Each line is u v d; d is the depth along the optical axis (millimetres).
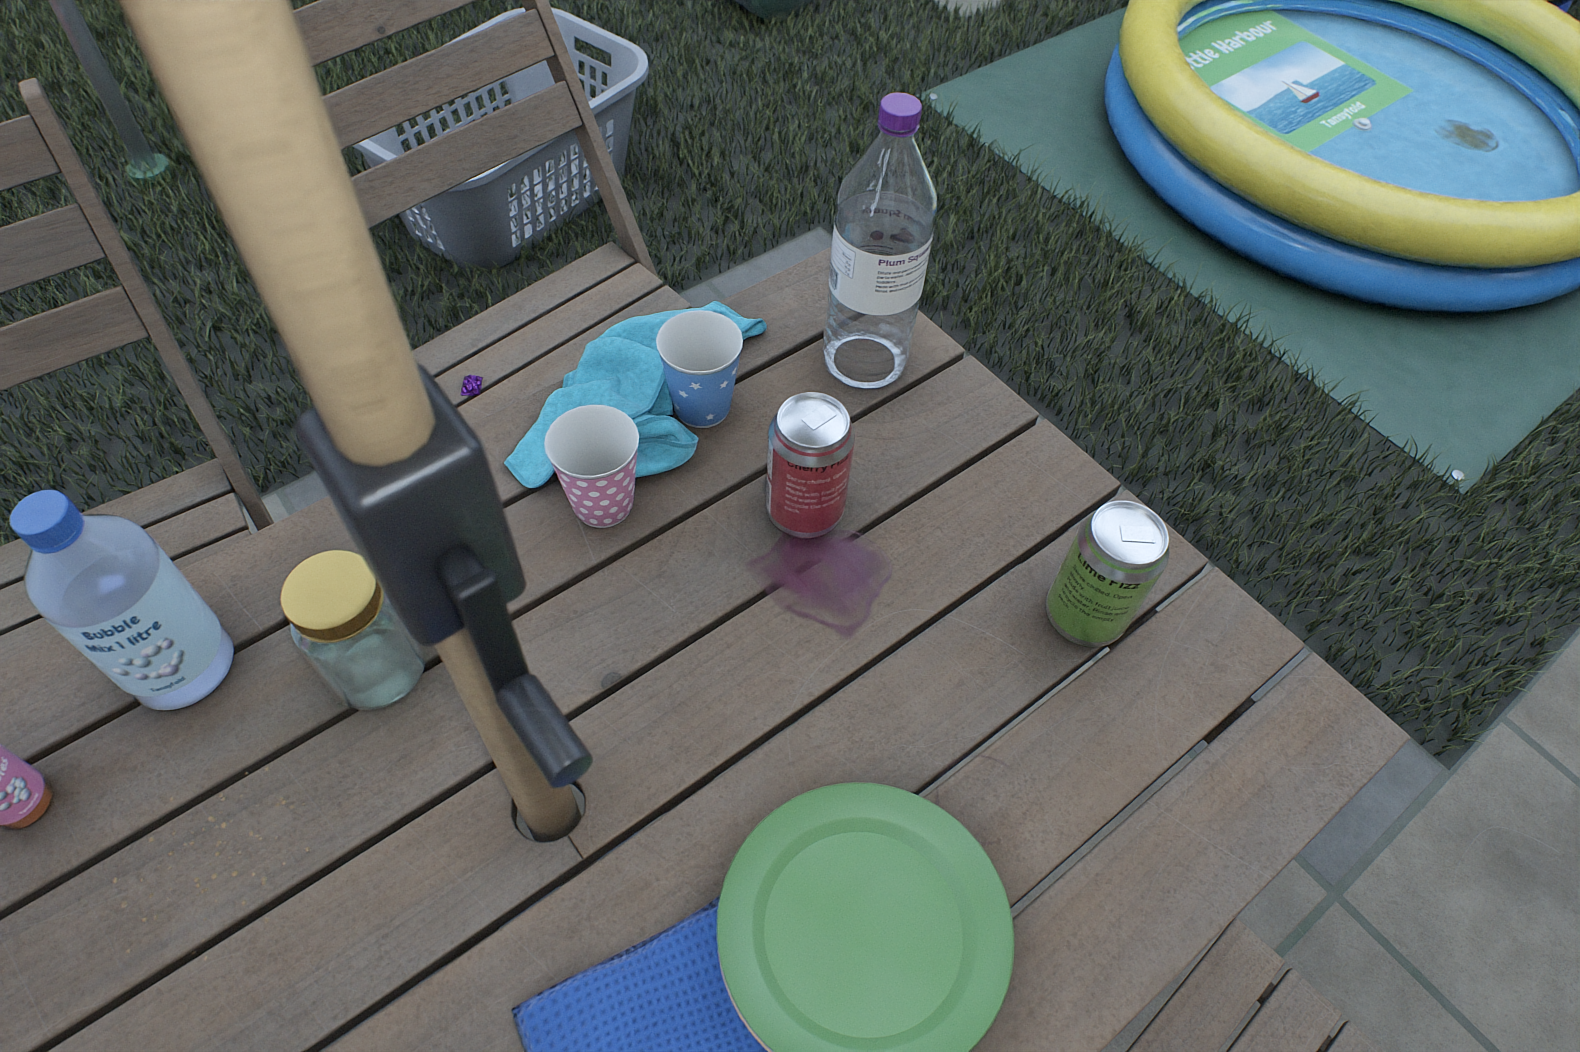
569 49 2196
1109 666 797
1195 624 821
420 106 1228
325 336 320
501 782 727
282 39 253
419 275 2071
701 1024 631
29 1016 626
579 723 755
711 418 909
